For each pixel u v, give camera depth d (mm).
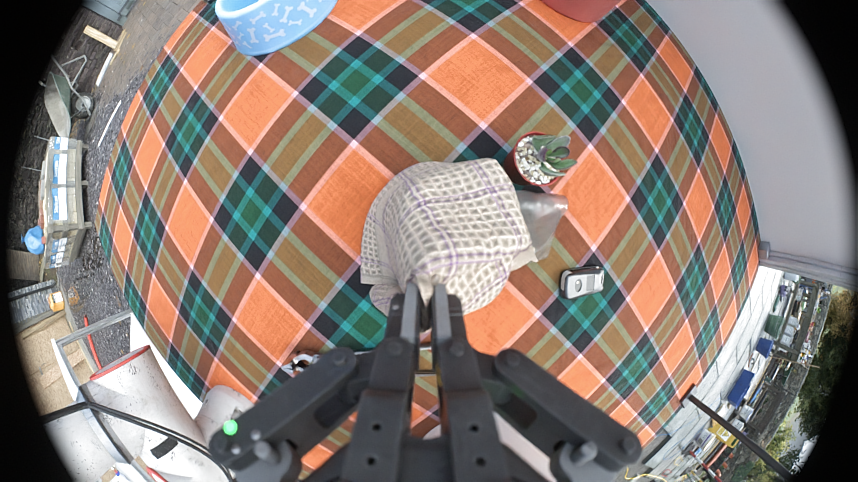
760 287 1211
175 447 128
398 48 236
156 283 262
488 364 79
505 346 292
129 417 81
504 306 284
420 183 168
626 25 229
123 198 234
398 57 238
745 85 151
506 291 282
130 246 249
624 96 250
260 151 247
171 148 233
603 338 299
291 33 210
